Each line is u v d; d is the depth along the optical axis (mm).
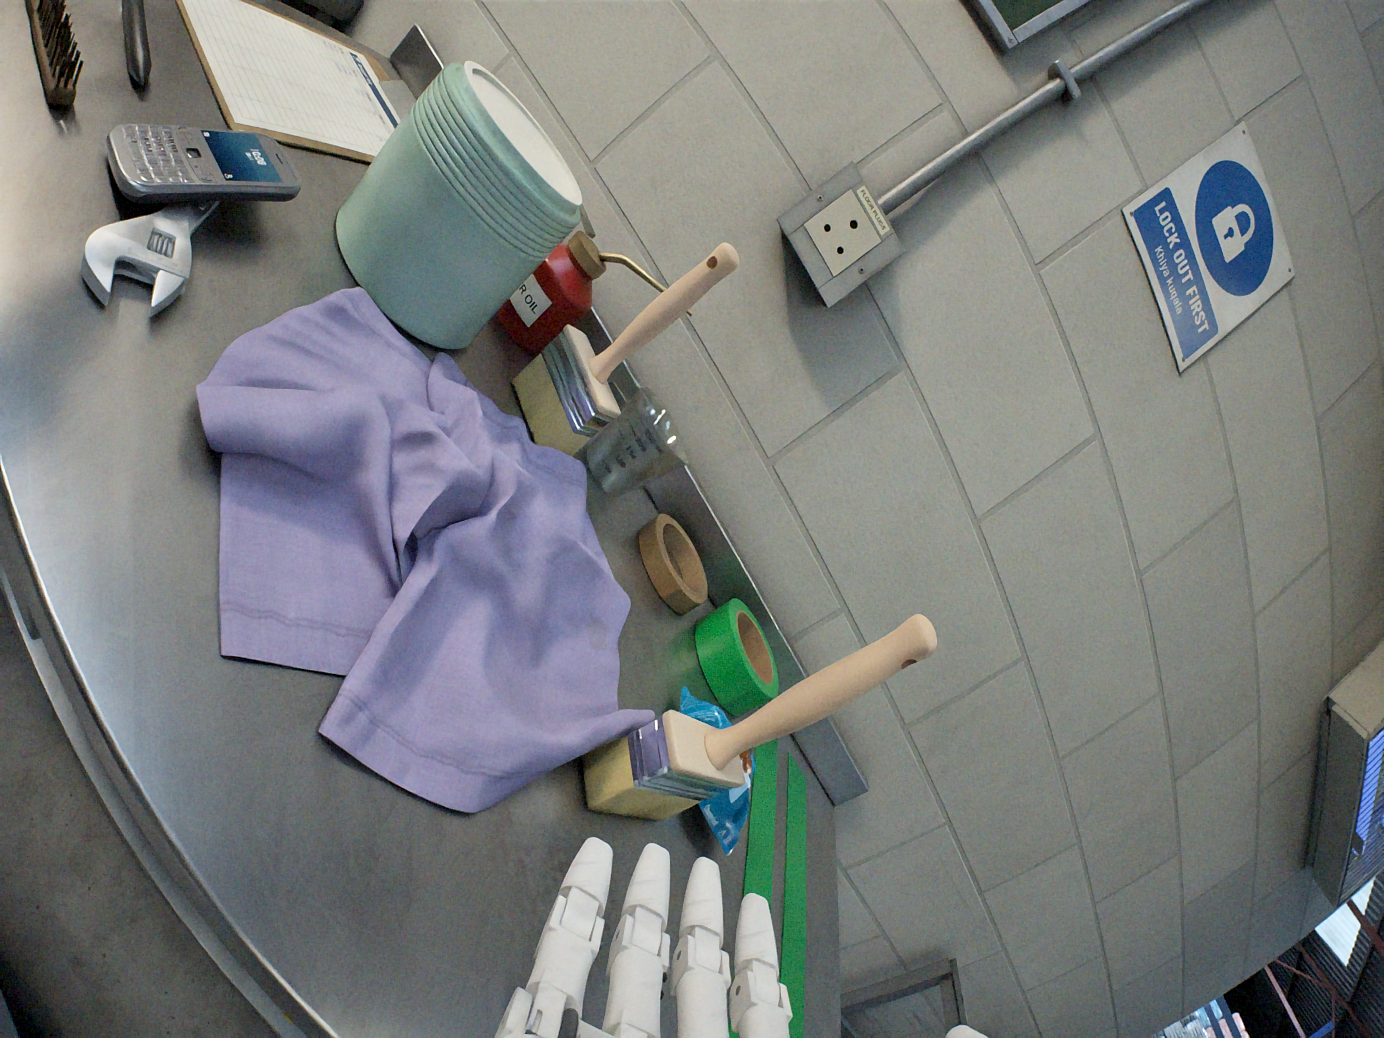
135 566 140
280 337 244
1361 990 2722
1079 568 573
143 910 461
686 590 544
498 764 242
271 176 240
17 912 291
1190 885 658
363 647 224
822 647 685
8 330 103
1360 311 344
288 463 209
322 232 312
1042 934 757
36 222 117
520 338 509
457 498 272
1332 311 365
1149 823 645
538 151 363
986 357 536
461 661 255
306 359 258
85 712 110
